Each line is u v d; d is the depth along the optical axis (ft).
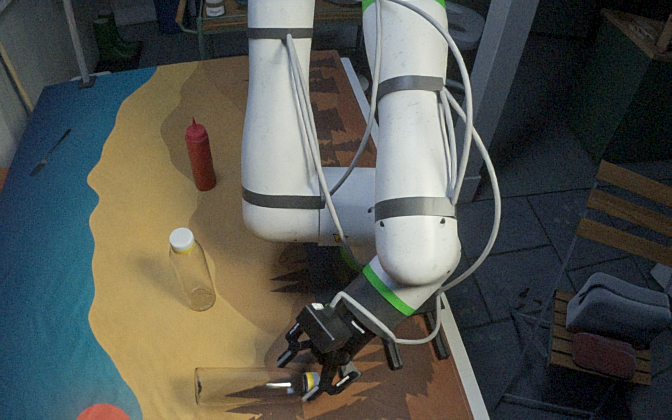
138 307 2.835
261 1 2.024
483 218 6.803
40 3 5.615
